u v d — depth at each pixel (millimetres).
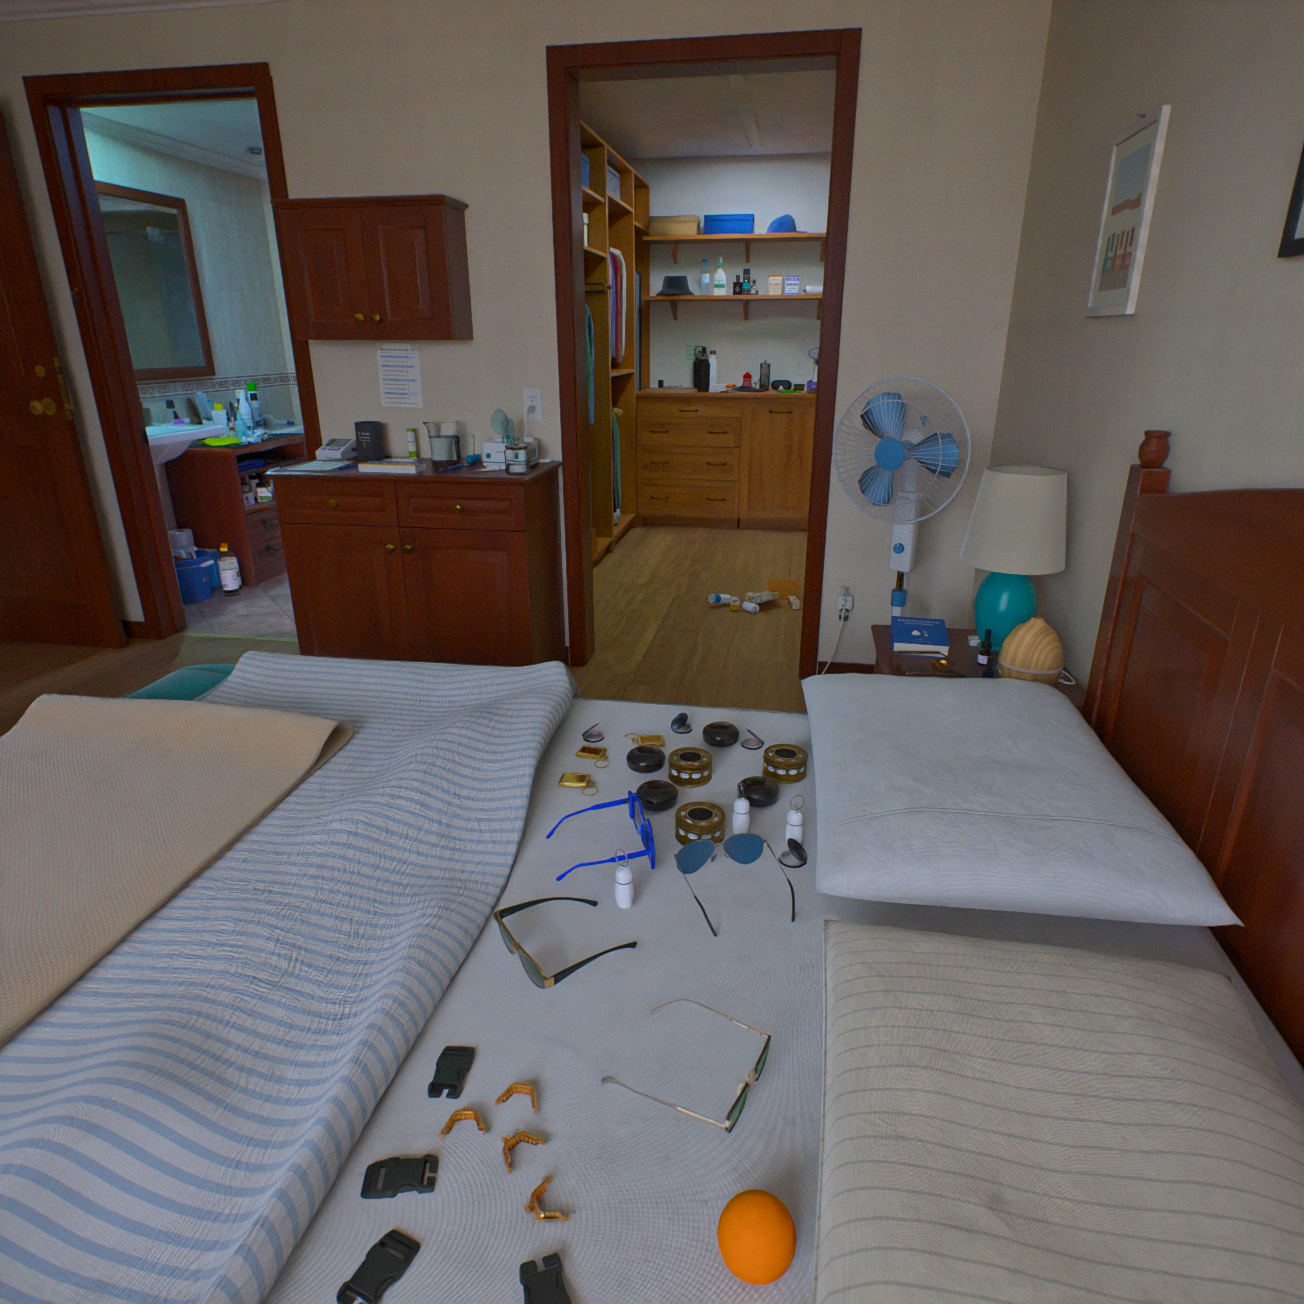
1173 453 1470
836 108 2622
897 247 2725
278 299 5240
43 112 3020
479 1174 768
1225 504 1157
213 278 4672
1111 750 1529
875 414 2512
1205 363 1371
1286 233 1128
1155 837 1082
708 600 4157
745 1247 655
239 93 2966
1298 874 955
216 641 3707
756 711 1726
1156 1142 677
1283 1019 967
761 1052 854
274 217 3010
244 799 1303
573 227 2883
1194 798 1203
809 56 2587
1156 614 1369
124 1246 699
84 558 3473
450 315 2852
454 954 1005
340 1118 764
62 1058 855
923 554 3049
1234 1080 734
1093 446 1876
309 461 3120
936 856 1068
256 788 1335
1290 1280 580
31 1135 734
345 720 1612
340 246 2840
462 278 2925
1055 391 2187
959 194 2646
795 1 2545
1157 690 1348
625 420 5639
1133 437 1652
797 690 3187
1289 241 1120
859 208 2705
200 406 4525
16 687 3226
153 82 2921
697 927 1088
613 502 5452
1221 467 1299
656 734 1613
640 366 5988
